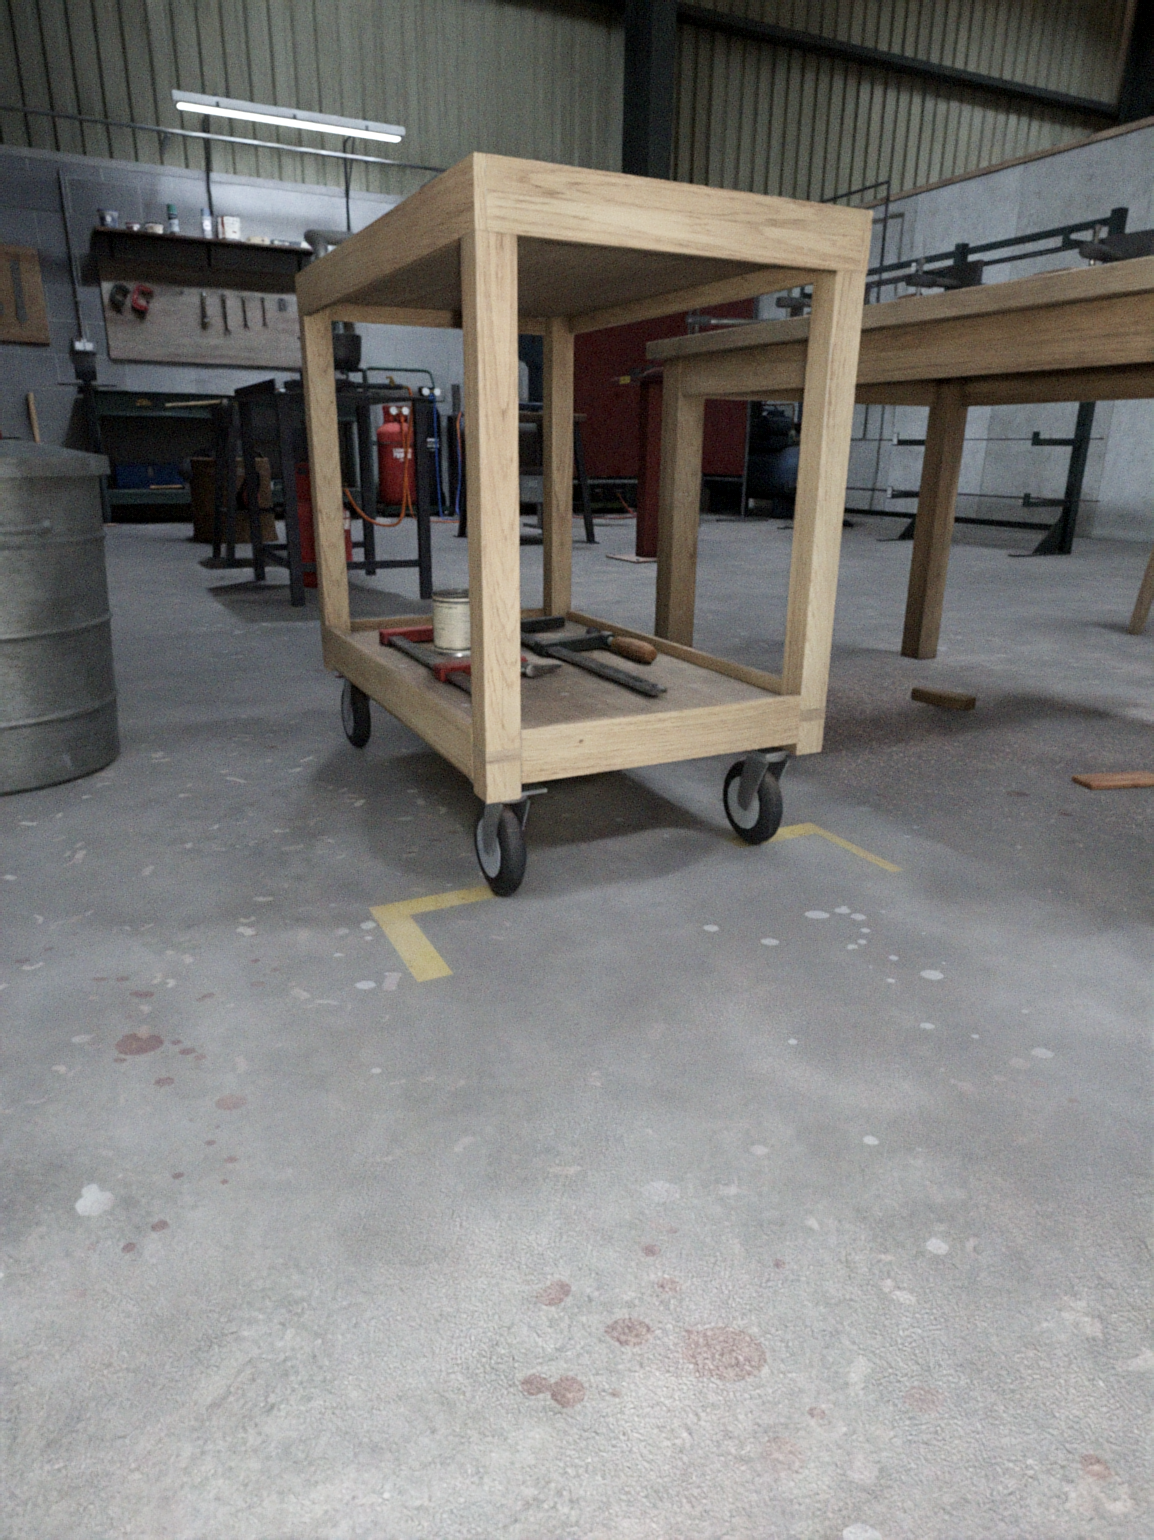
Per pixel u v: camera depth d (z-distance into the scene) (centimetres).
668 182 104.0
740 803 143.8
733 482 872.6
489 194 96.3
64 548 157.9
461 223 99.4
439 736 127.7
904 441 620.9
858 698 231.1
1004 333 144.0
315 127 681.2
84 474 157.7
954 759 186.1
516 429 104.1
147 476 717.7
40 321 690.5
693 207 106.0
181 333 730.6
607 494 863.7
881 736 200.4
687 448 223.5
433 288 151.5
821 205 112.8
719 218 107.7
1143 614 312.6
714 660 155.2
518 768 115.8
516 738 114.5
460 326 178.1
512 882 123.4
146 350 723.6
